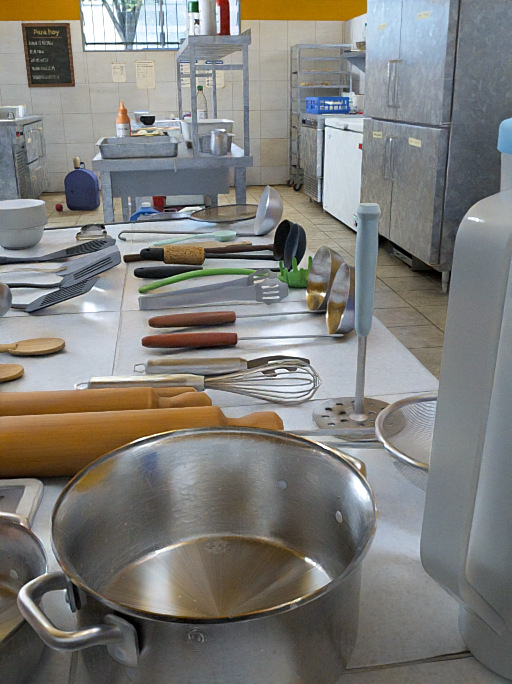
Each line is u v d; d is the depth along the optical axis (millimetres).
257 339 813
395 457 472
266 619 291
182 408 541
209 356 779
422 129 3703
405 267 4452
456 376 270
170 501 439
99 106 7666
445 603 401
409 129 3894
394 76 3949
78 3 7255
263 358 735
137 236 1419
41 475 523
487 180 3611
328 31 7750
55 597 409
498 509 320
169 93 7732
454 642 372
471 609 310
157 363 716
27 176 6152
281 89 7906
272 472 433
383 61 4248
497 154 3567
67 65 7451
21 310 947
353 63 6996
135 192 2773
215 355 781
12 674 330
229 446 434
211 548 447
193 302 947
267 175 8247
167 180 2776
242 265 1176
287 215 6308
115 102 7677
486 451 323
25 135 6038
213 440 434
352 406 647
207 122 2881
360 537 360
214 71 3705
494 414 312
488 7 3286
